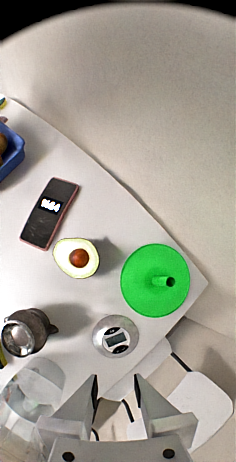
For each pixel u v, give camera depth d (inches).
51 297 10.42
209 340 28.17
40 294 10.20
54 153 10.39
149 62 2.66
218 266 12.63
